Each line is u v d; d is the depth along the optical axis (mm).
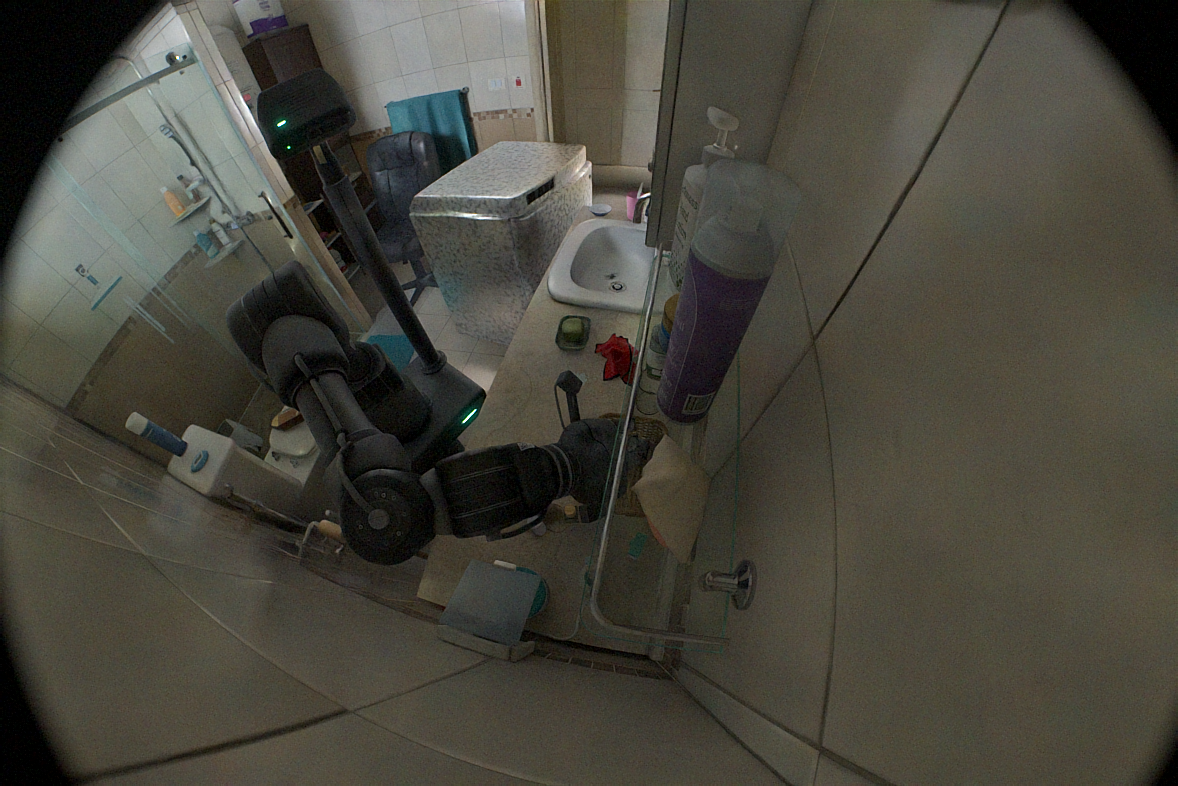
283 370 244
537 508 331
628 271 1234
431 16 1009
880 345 144
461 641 344
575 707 232
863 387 157
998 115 53
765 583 236
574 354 898
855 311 168
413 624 377
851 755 96
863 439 152
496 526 282
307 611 238
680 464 278
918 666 84
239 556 296
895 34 88
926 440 107
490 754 126
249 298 234
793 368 256
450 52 1223
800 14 186
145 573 112
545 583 620
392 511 245
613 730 195
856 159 155
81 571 64
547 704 225
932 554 94
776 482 257
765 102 290
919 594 95
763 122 314
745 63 254
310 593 307
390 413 756
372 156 1487
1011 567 61
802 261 249
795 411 242
